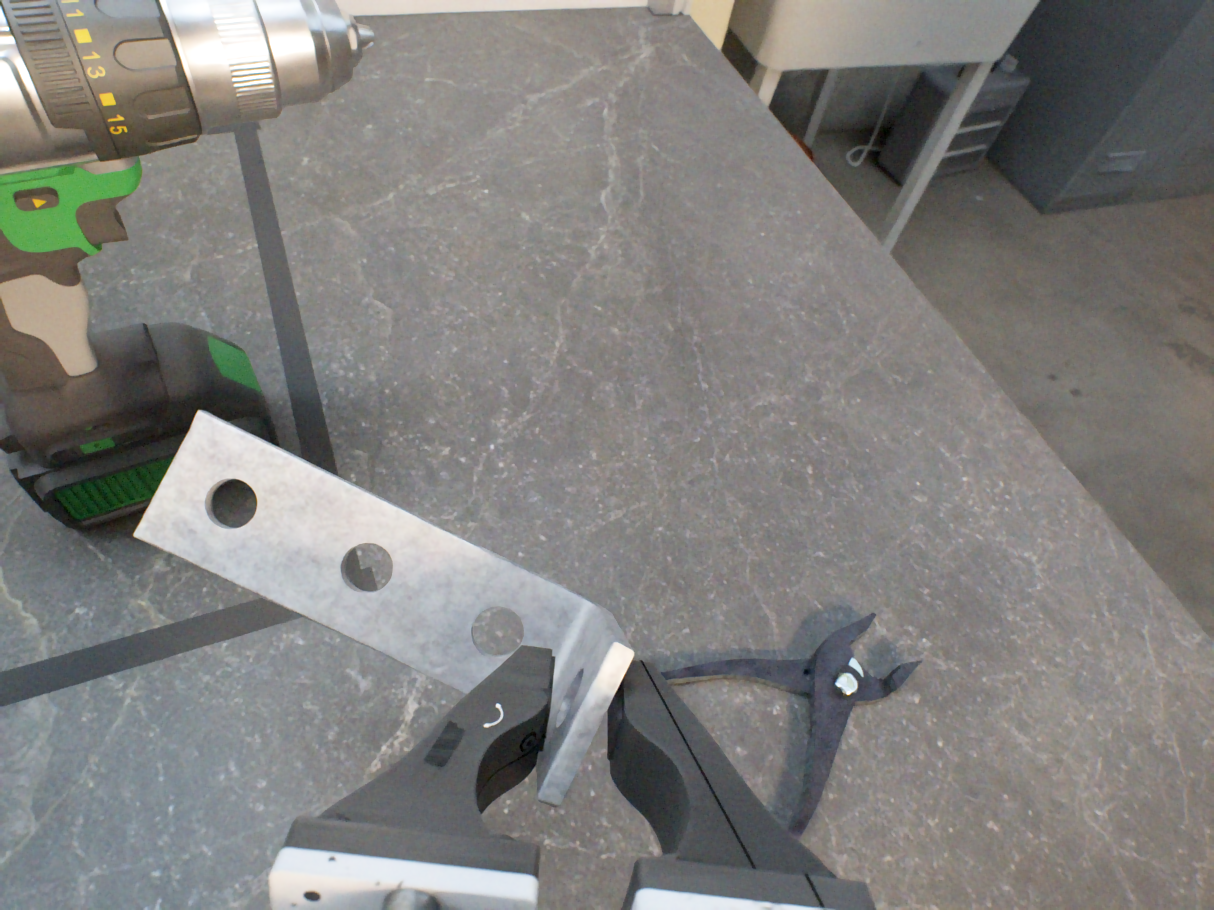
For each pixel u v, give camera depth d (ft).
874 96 6.904
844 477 1.449
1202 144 6.653
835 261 1.827
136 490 1.164
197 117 0.809
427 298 1.559
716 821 0.496
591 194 1.838
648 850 1.027
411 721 1.078
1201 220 7.133
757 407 1.519
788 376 1.582
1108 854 1.114
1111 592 1.385
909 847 1.079
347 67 0.873
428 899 0.392
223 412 1.143
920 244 6.259
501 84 2.059
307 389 1.382
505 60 2.132
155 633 1.096
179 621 1.111
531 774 1.061
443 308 1.549
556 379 1.484
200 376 1.099
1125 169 6.565
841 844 1.068
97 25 0.713
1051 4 6.310
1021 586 1.364
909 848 1.078
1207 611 4.544
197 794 0.988
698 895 0.413
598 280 1.666
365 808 0.461
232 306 1.470
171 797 0.981
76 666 1.055
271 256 1.561
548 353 1.520
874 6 3.909
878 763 1.142
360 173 1.757
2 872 0.911
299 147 1.779
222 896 0.929
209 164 1.698
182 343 1.116
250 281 1.515
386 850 0.406
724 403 1.512
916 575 1.345
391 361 1.450
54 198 0.825
